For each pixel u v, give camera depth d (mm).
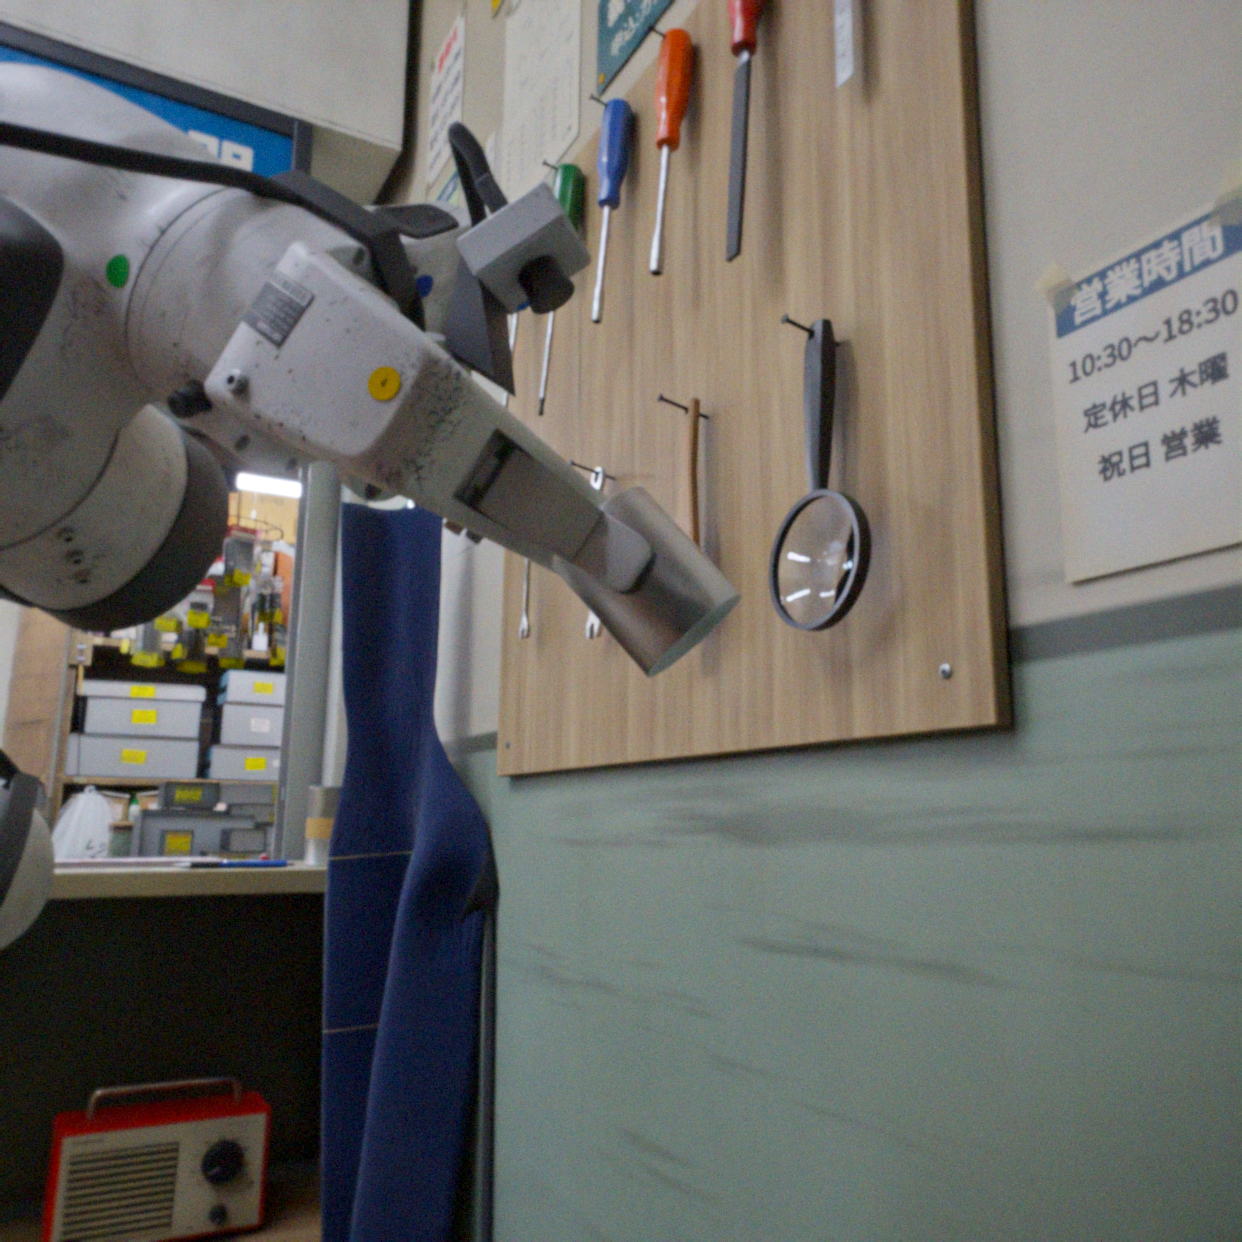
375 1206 1018
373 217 371
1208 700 436
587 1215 842
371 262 368
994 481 540
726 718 714
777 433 696
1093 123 517
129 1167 1208
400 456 261
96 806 3466
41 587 419
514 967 1013
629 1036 813
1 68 387
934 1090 543
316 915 1530
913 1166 550
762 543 698
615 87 1013
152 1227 1211
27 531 382
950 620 544
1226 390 441
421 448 262
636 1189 783
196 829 2705
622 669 851
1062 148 532
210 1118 1256
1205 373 450
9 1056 1331
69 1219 1174
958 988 535
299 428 265
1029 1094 493
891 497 593
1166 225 475
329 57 1573
